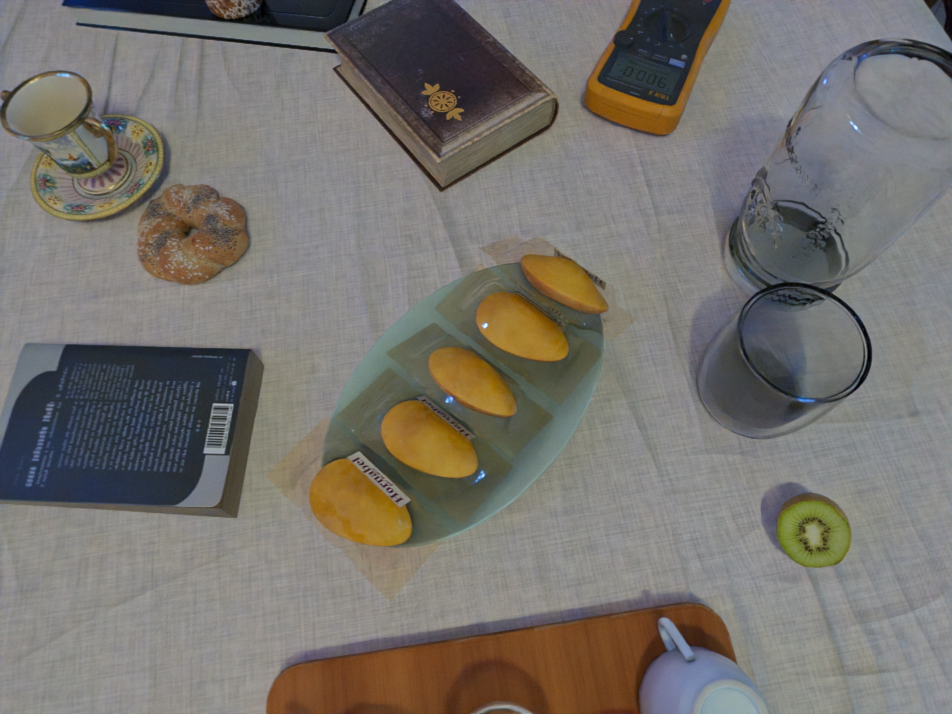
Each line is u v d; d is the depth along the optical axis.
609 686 0.347
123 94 0.561
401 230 0.497
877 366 0.443
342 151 0.530
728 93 0.550
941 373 0.438
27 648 0.377
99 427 0.403
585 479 0.415
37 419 0.405
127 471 0.392
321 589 0.390
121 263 0.488
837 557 0.367
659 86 0.508
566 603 0.385
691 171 0.516
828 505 0.364
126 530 0.405
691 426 0.429
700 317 0.462
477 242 0.491
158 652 0.376
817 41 0.564
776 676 0.366
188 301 0.474
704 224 0.495
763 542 0.397
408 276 0.480
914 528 0.398
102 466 0.393
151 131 0.519
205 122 0.546
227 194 0.514
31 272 0.485
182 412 0.406
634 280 0.475
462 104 0.496
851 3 0.572
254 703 0.365
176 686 0.368
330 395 0.442
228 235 0.468
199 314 0.469
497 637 0.359
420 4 0.544
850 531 0.360
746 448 0.422
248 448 0.424
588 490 0.412
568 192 0.509
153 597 0.389
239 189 0.516
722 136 0.531
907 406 0.431
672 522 0.403
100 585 0.392
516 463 0.407
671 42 0.523
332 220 0.502
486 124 0.488
